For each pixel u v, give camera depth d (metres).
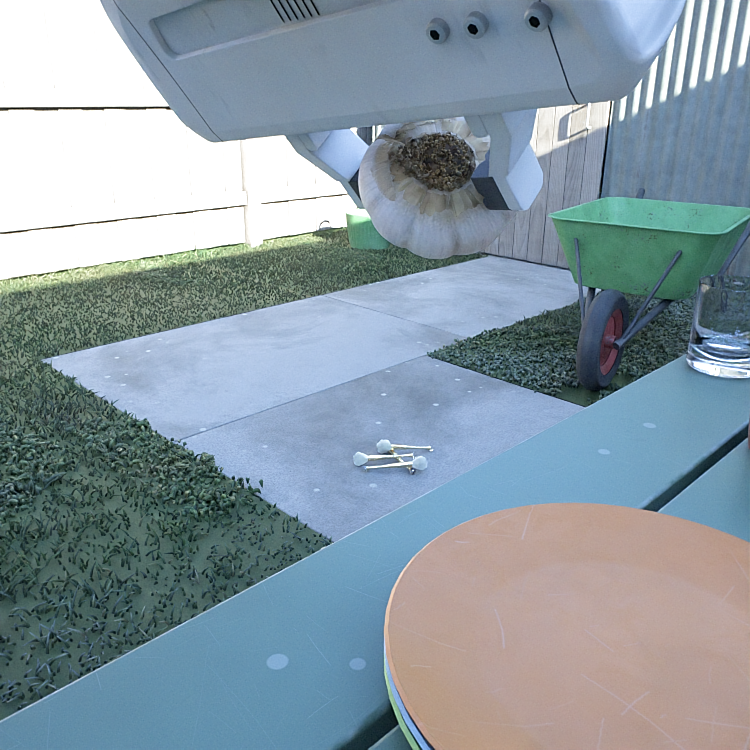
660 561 0.461
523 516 0.492
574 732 0.339
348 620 0.449
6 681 1.347
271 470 2.114
